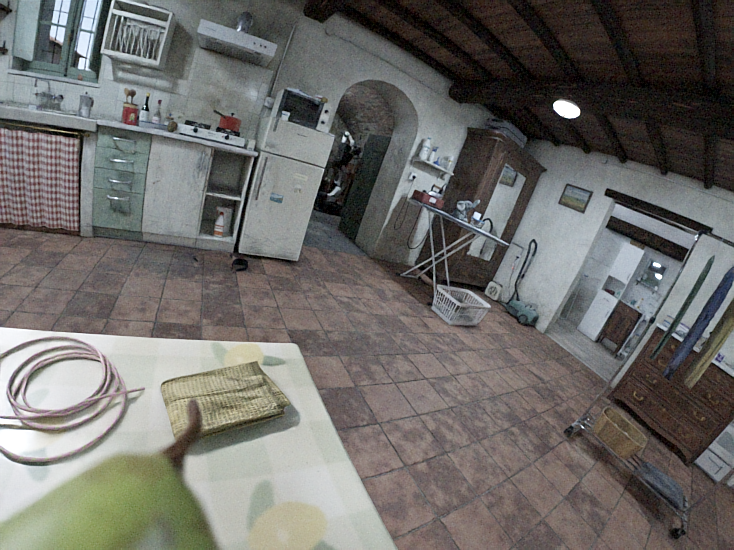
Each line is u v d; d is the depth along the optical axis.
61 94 1.489
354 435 1.204
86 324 1.096
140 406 0.194
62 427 0.144
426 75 2.818
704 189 1.980
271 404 0.244
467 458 1.270
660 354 2.043
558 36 1.441
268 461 0.203
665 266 3.622
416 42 2.387
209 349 0.285
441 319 2.740
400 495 0.997
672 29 0.868
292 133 2.084
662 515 1.144
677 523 1.097
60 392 0.166
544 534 0.954
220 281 1.943
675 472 1.571
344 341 1.846
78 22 1.364
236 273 2.141
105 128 1.468
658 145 1.903
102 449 0.151
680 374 1.871
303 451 0.223
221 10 1.749
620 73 1.446
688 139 1.602
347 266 3.156
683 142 1.684
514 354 2.601
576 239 3.248
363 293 2.644
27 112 1.129
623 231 3.641
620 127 2.127
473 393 1.797
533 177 3.571
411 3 1.749
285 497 0.182
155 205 1.900
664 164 2.139
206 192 2.075
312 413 0.264
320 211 5.546
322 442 0.238
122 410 0.181
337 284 2.622
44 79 1.293
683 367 1.860
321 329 1.877
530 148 3.802
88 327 1.088
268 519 0.163
